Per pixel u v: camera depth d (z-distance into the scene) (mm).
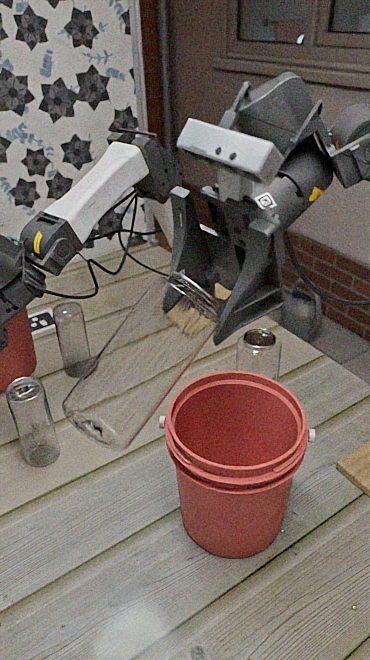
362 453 772
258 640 565
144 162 800
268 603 599
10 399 701
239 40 2501
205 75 2778
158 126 3252
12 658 556
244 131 447
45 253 709
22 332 918
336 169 443
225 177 411
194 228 467
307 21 2082
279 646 559
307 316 2297
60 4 1079
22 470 781
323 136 440
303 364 988
